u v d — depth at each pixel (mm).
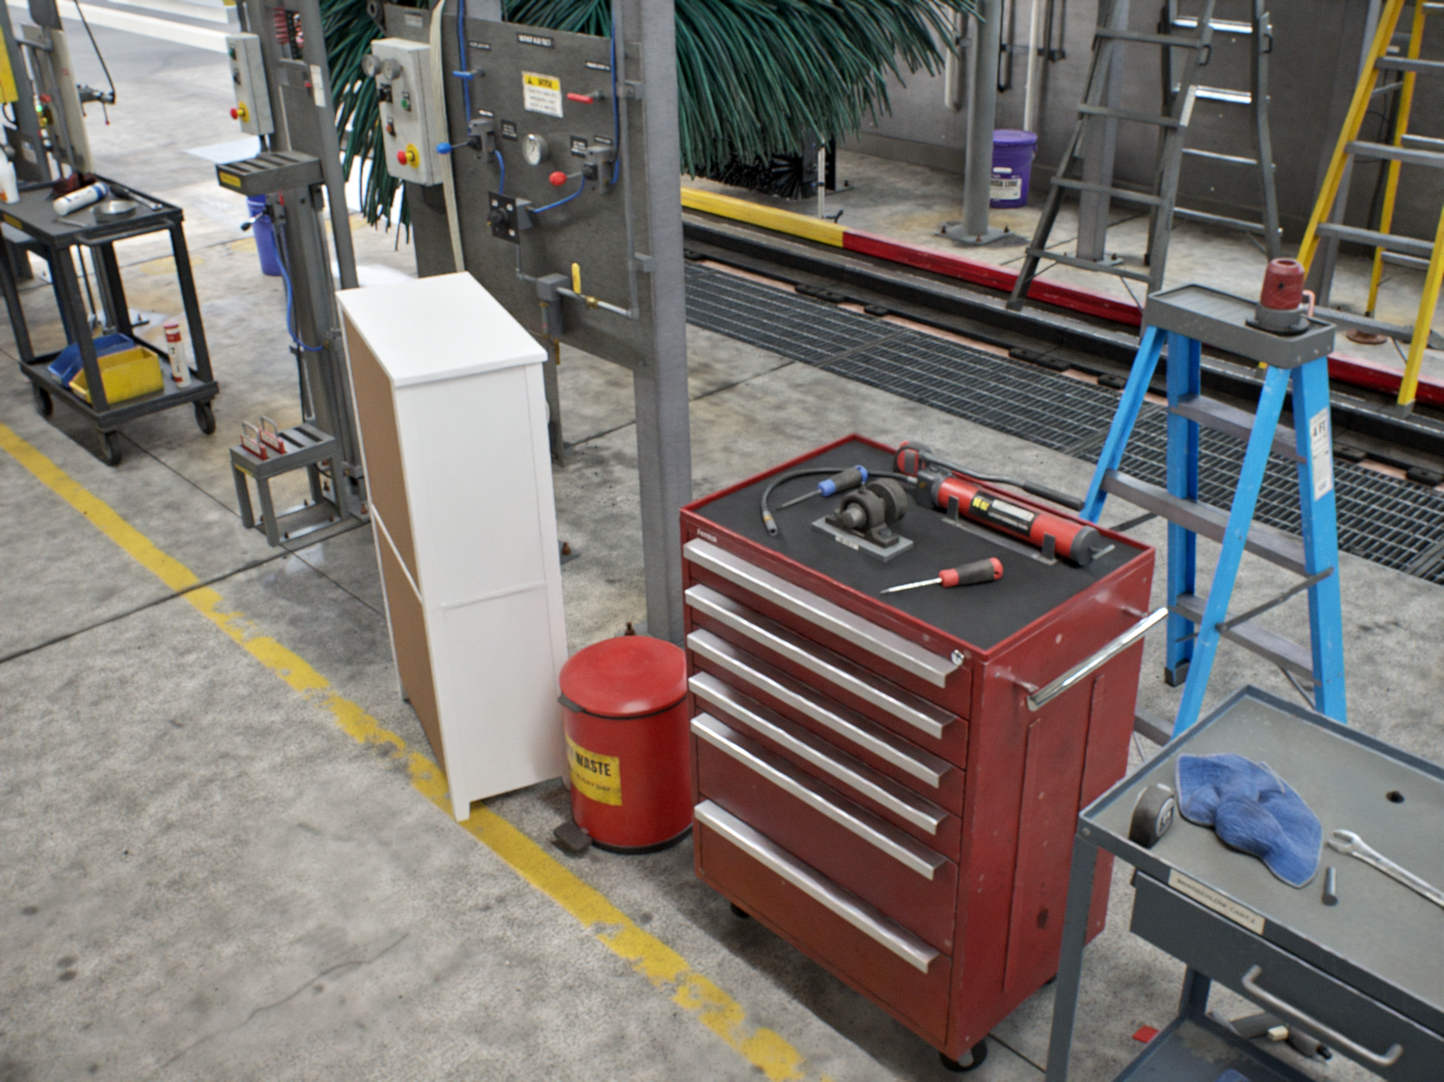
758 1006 2764
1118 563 2331
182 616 4124
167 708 3709
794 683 2433
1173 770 2021
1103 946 2884
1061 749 2355
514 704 3205
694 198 7752
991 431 5158
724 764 2693
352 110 5458
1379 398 5280
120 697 3759
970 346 5929
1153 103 7477
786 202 8006
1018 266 6878
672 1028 2720
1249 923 1750
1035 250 6028
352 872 3132
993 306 6065
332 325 4903
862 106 7004
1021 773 2283
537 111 3499
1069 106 7854
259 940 2950
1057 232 7375
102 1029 2741
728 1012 2753
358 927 2979
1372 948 1705
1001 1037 2681
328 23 5351
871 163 8776
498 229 3670
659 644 3174
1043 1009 2740
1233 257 6941
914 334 6095
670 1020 2738
